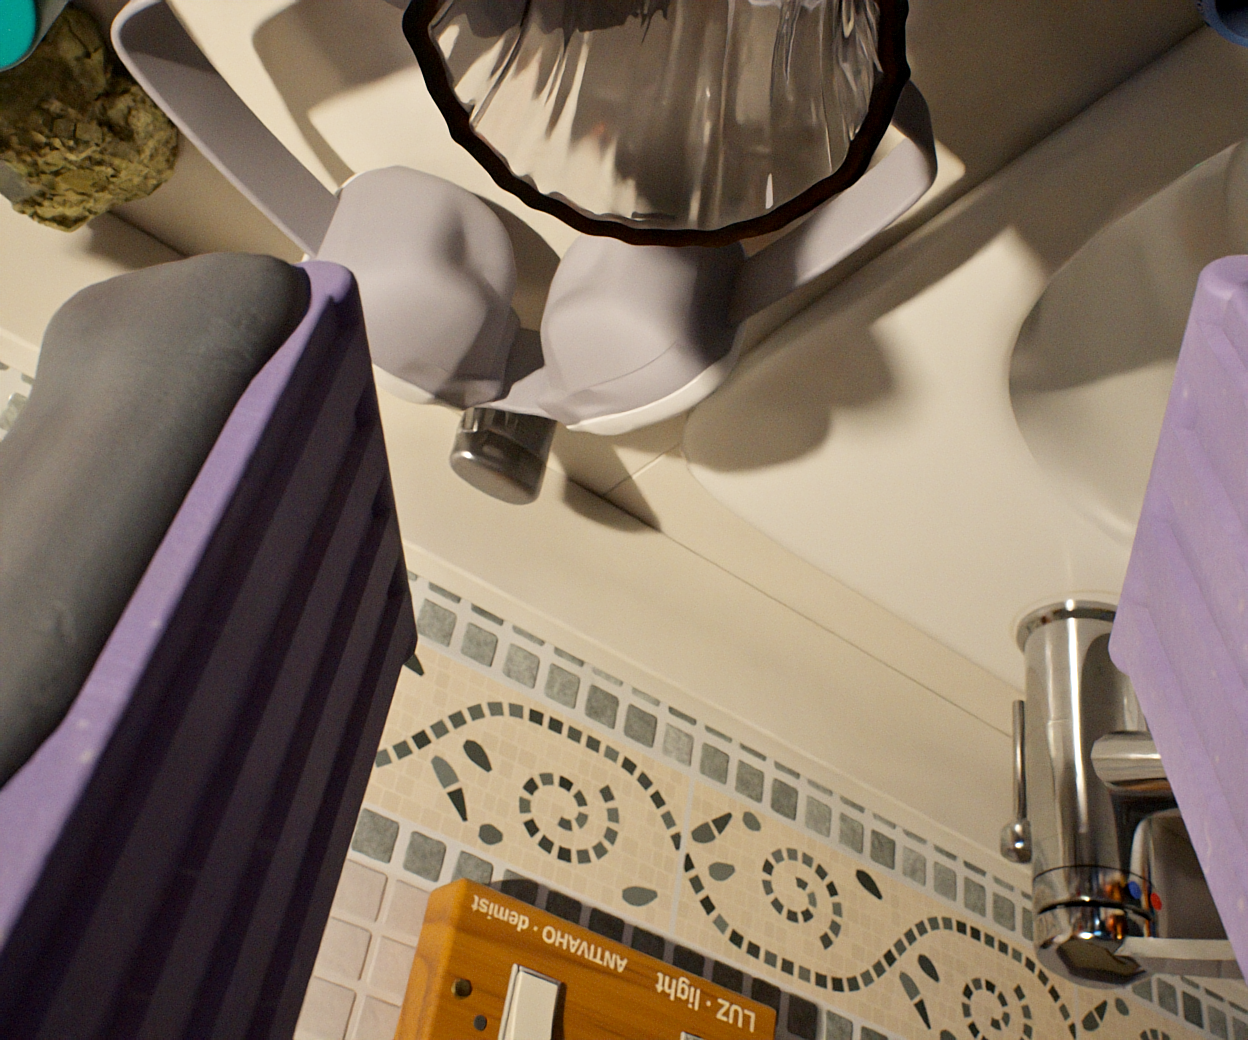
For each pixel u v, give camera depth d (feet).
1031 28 1.322
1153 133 1.325
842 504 1.852
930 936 2.161
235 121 1.414
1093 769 1.805
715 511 2.008
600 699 1.945
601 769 1.898
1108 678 1.881
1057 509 1.799
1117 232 1.856
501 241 1.529
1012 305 1.527
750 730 2.034
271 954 0.189
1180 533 0.224
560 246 1.637
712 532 2.051
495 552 1.858
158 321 0.195
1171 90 1.291
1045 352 1.762
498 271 1.524
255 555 0.172
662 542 2.060
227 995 0.167
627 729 1.954
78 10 1.460
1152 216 1.882
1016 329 1.568
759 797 2.057
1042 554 1.873
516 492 1.695
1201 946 1.596
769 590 2.150
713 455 1.812
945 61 1.363
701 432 1.782
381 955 1.599
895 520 1.863
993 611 1.997
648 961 1.724
